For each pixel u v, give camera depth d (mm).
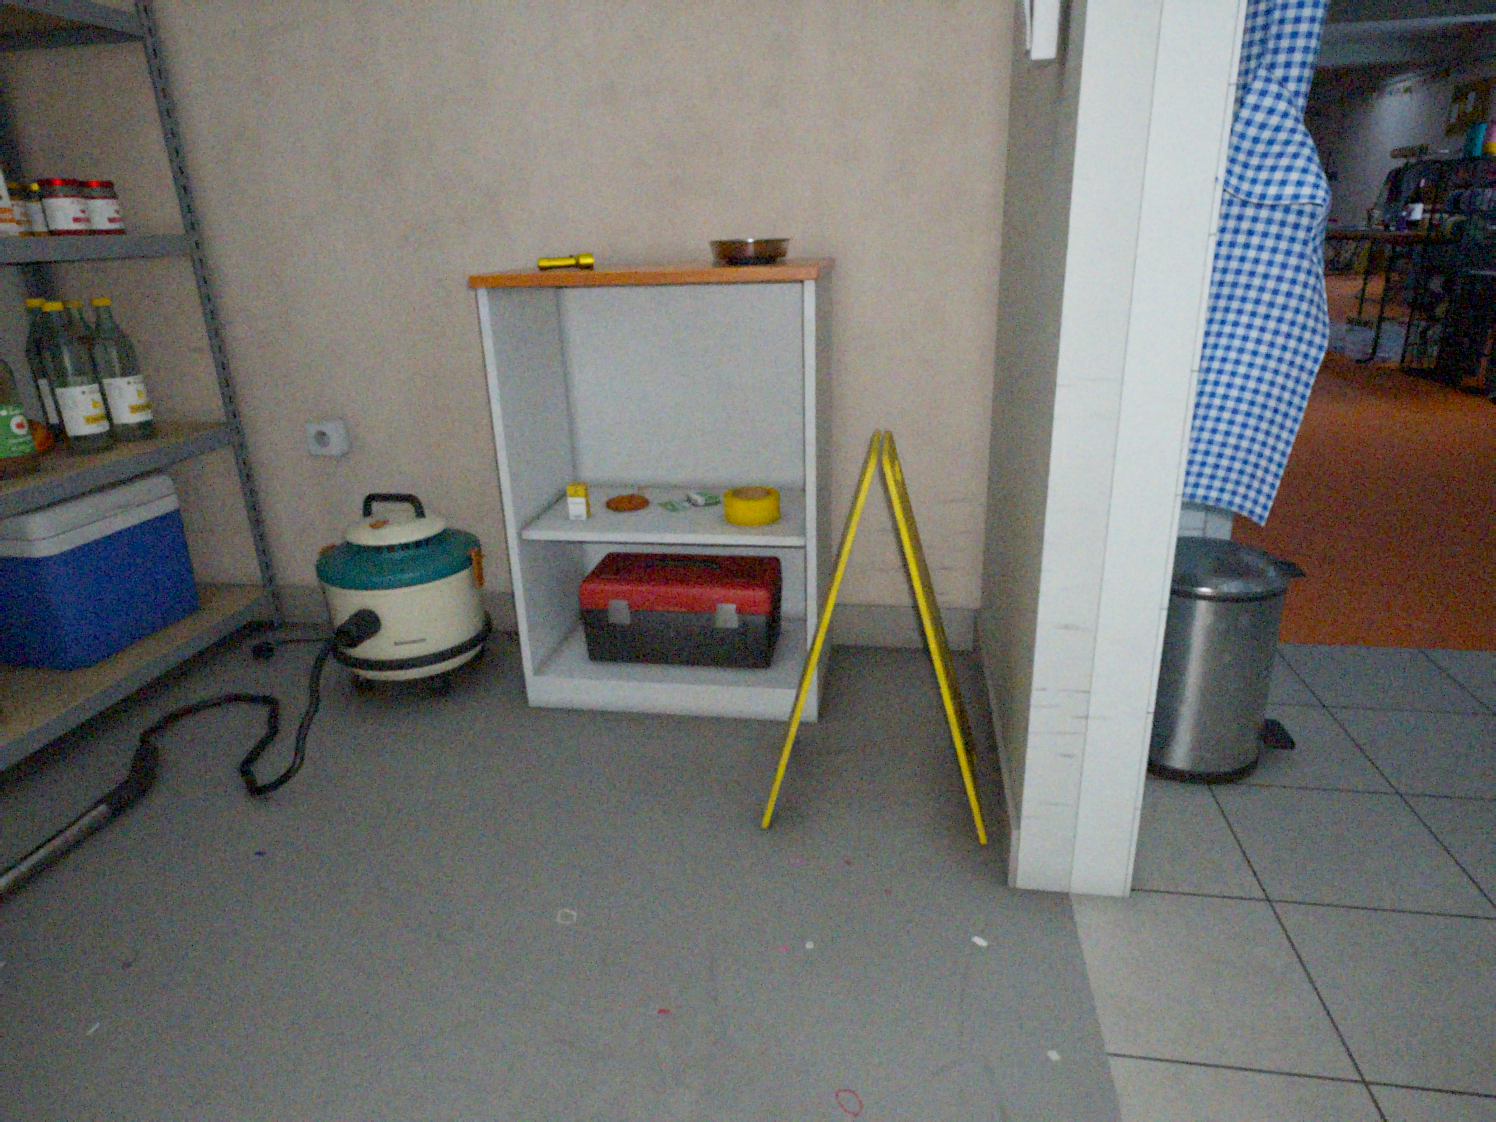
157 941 1313
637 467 2084
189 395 2235
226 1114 1049
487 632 2030
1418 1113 1003
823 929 1293
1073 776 1282
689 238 1918
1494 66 10990
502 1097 1058
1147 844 1445
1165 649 1547
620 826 1532
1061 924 1288
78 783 1708
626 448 2073
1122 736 1250
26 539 1825
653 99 1840
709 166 1865
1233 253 1102
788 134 1821
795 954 1251
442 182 1964
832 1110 1029
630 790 1629
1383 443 3810
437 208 1984
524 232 1971
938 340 1905
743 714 1849
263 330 2146
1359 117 14406
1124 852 1309
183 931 1331
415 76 1900
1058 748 1272
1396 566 2516
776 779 1476
